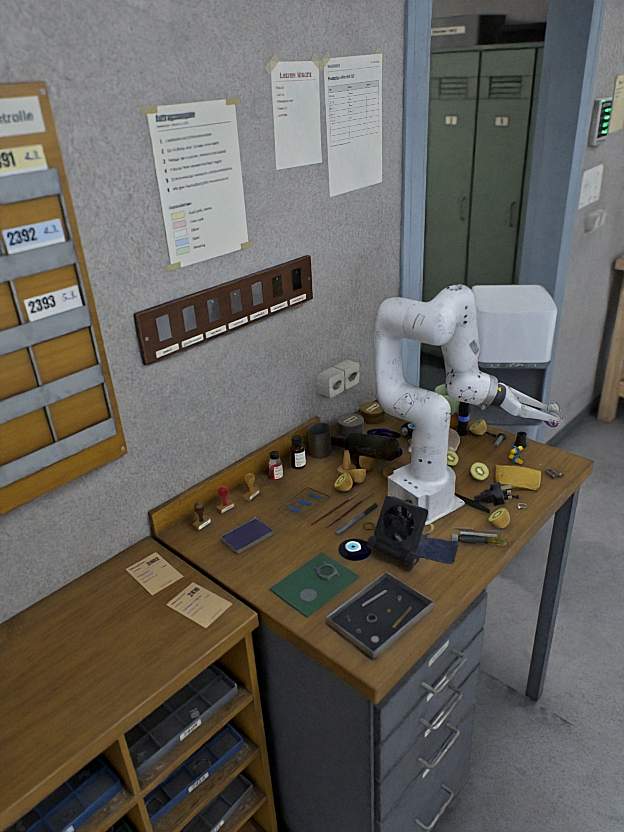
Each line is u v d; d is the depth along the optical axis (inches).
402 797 54.87
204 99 49.15
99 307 47.90
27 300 42.56
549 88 96.53
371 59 60.85
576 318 120.55
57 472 48.11
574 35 91.53
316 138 58.73
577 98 94.41
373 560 53.61
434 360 167.79
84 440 48.65
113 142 44.91
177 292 52.64
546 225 104.78
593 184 107.46
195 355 56.00
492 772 73.65
